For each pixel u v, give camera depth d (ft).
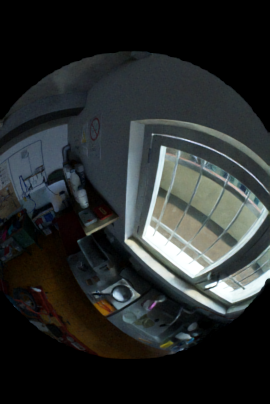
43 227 5.730
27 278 1.967
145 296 1.952
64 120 2.754
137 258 2.081
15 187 2.753
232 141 0.248
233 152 0.334
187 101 0.272
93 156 1.805
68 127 3.539
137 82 0.337
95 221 1.671
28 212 4.442
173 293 1.469
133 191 1.474
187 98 0.248
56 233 6.379
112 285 2.099
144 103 0.527
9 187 2.212
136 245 2.089
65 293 2.822
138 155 1.152
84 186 2.665
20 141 1.559
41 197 5.109
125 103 0.653
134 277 2.534
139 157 1.182
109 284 2.252
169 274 1.502
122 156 1.141
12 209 2.878
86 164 2.371
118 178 1.404
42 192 5.031
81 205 1.861
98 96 0.821
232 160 0.411
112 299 1.696
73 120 2.390
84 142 1.982
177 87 0.203
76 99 0.925
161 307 1.536
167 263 1.639
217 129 0.266
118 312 1.416
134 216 1.881
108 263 2.326
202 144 0.560
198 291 1.000
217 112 0.166
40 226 5.807
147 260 1.796
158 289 2.044
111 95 0.668
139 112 0.636
